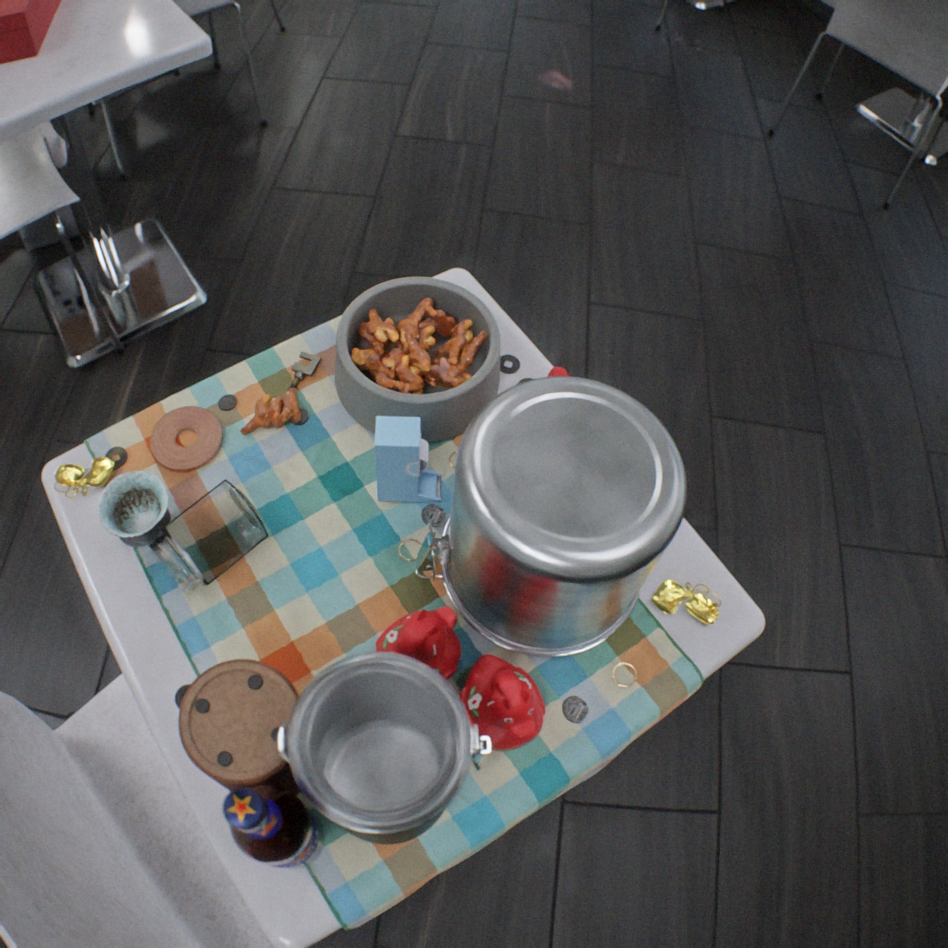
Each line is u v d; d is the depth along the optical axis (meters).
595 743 0.710
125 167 2.199
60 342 1.818
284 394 0.851
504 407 0.662
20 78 1.204
